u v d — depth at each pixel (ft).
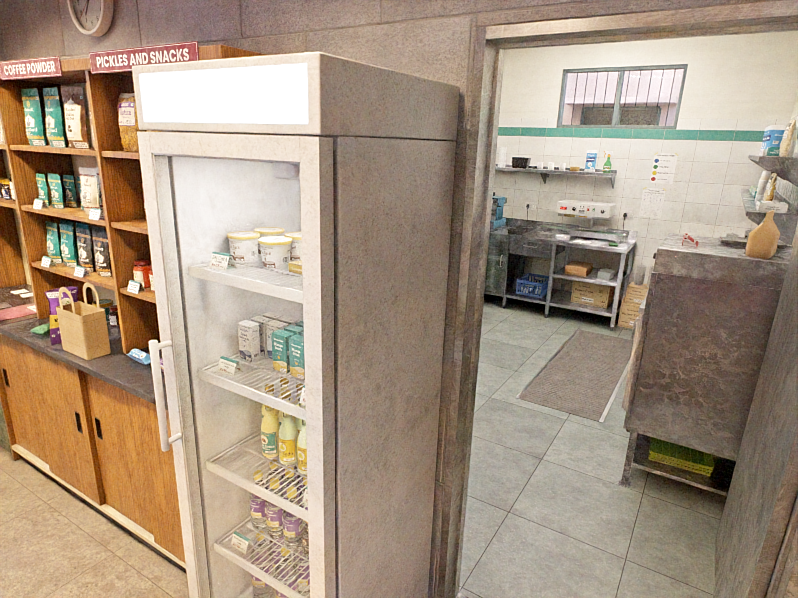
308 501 4.234
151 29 6.953
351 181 3.677
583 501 8.955
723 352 8.050
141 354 7.089
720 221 16.711
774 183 10.366
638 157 17.529
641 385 8.831
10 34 8.858
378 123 3.824
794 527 4.478
